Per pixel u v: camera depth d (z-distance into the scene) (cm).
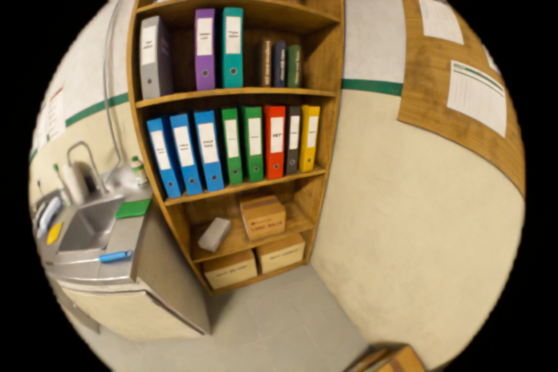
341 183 82.6
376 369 36.4
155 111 58.6
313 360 66.8
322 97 73.1
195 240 90.0
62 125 35.3
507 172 13.8
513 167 10.9
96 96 43.7
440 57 24.4
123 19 29.3
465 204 29.7
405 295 50.7
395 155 51.7
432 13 16.3
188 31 50.0
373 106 55.2
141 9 21.0
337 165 82.8
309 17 47.3
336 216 91.1
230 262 96.0
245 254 101.9
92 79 37.8
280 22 54.4
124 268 30.9
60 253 23.1
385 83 47.2
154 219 60.1
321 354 69.8
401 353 37.4
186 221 89.9
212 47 40.8
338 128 76.2
